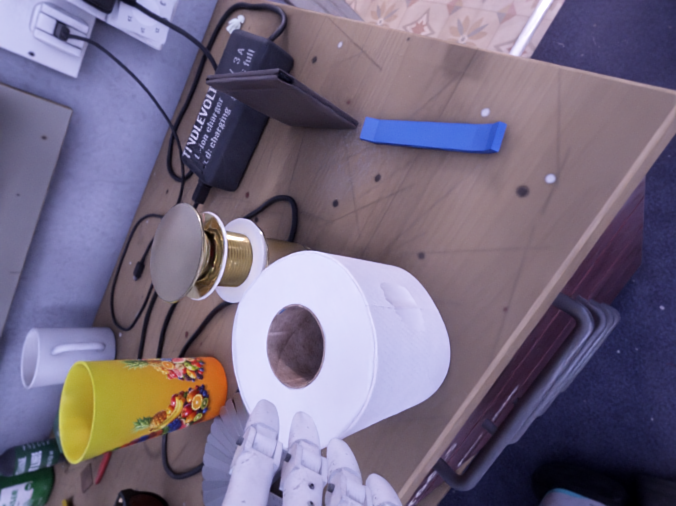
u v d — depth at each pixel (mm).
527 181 235
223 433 372
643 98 203
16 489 612
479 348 240
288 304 224
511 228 237
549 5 1091
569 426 933
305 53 383
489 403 395
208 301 434
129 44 478
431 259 268
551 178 226
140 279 549
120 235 596
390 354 192
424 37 296
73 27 388
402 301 226
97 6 375
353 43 343
